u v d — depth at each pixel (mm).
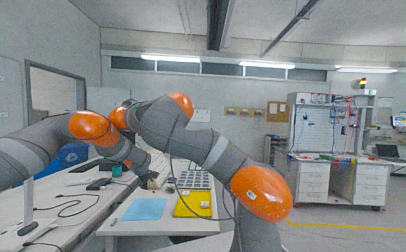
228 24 3057
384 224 2124
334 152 2781
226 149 484
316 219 2102
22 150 427
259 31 3788
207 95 4221
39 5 2630
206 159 476
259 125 4352
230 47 4149
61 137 562
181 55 4083
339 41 4131
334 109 2449
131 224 834
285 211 426
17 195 1090
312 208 2355
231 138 4338
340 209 2381
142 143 3681
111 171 1547
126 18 3536
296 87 4328
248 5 2934
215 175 494
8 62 2243
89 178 1369
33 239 724
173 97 499
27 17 2469
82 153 2832
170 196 1135
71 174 1440
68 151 2671
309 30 3666
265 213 427
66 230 787
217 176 490
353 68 4149
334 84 4377
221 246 700
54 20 2857
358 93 4430
